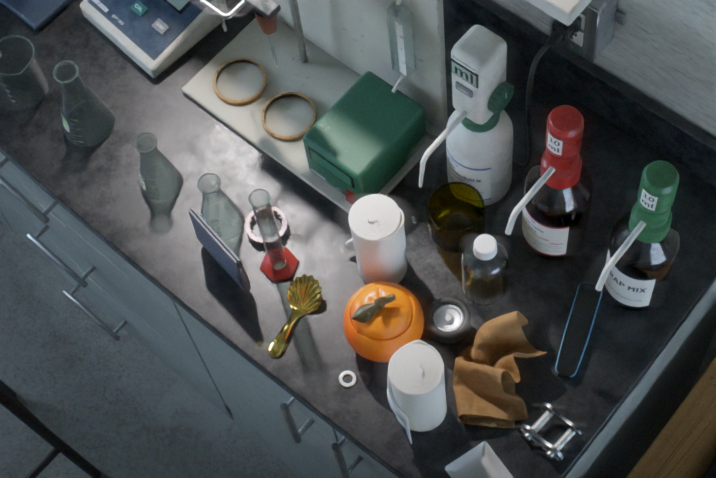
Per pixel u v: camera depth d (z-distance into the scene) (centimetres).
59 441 233.6
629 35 180.7
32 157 193.3
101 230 186.0
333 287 180.5
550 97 198.2
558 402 169.8
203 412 260.4
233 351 195.6
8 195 242.2
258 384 201.3
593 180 189.7
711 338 225.5
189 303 179.1
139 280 207.4
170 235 185.5
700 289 178.9
